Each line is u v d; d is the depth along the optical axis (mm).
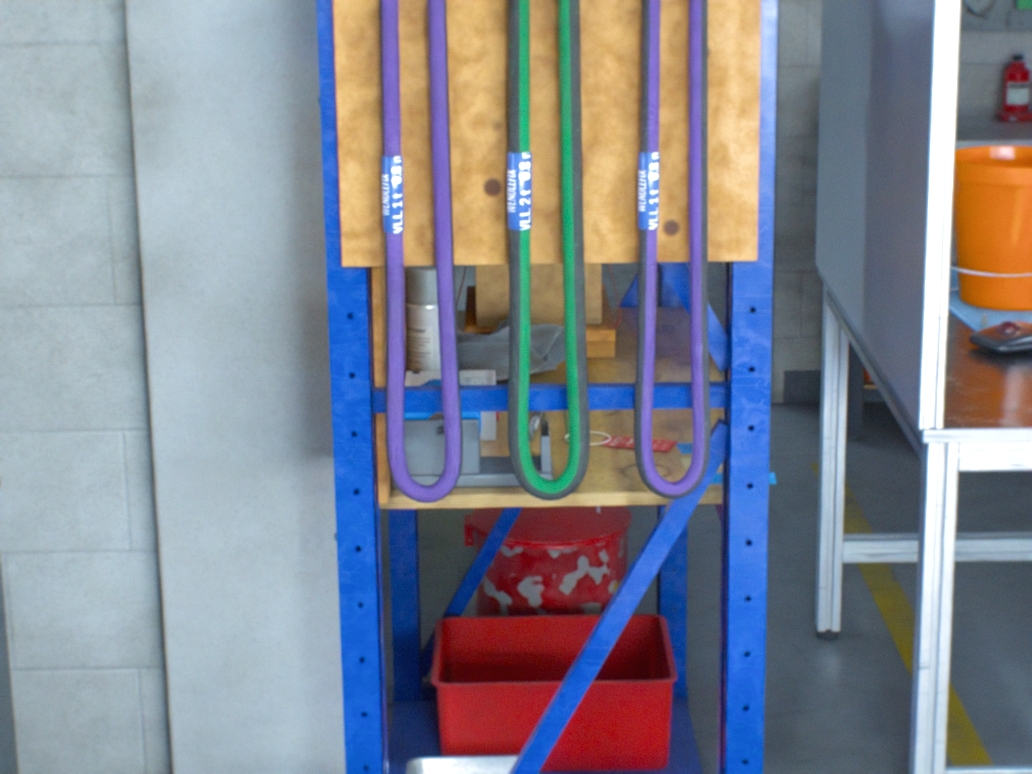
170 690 3337
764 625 2696
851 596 4801
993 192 3875
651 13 2429
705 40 2442
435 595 4842
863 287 3757
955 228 3990
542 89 2504
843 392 4405
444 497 2731
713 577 4931
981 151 4072
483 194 2537
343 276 2570
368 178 2530
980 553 4499
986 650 4485
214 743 3361
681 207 2544
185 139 3105
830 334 4373
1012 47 6078
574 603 4001
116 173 3208
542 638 3872
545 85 2503
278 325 3181
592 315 3408
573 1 2424
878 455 5832
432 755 3699
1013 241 3894
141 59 3074
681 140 2522
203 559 3279
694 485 2582
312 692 3339
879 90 3558
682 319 3642
